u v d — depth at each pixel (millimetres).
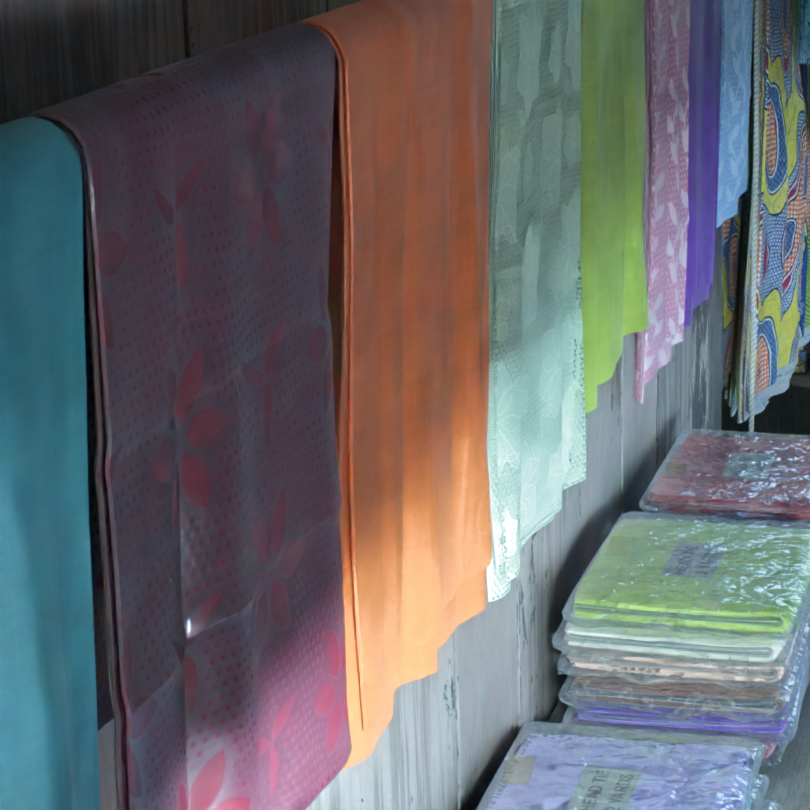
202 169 729
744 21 2007
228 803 797
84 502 655
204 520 761
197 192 728
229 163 750
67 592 652
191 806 781
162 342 705
